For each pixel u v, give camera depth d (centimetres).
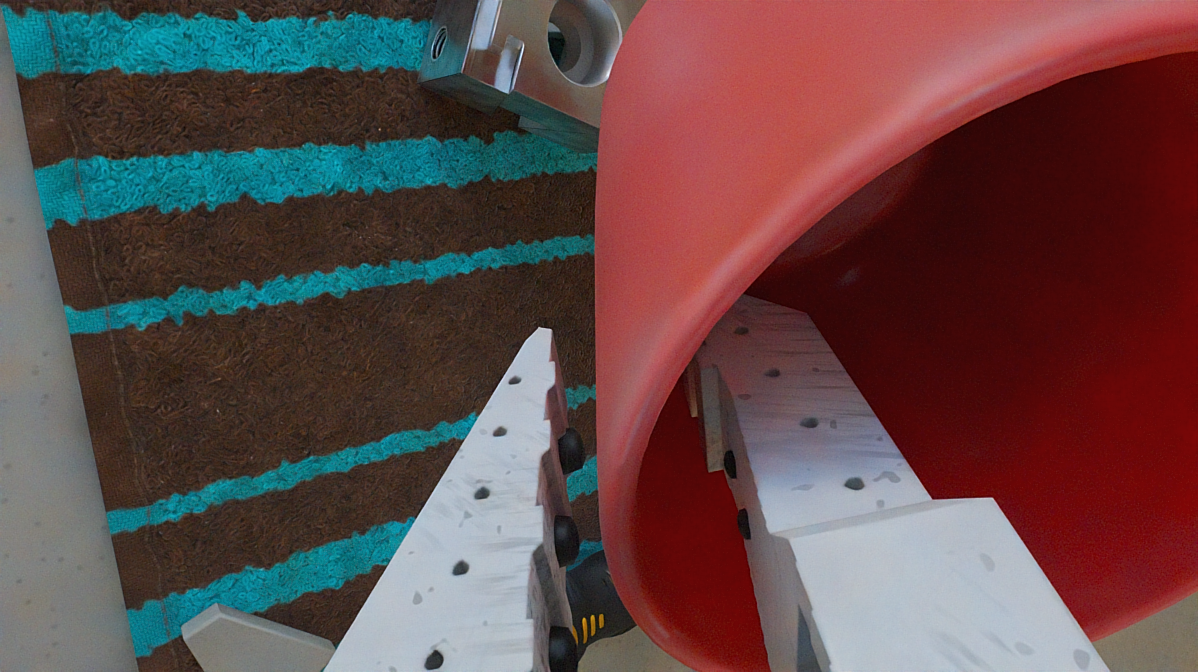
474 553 8.1
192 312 18.6
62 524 18.2
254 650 19.9
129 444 18.3
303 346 20.2
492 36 18.2
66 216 17.0
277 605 20.9
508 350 23.6
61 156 16.8
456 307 22.5
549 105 19.3
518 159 22.9
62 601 18.4
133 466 18.4
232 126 18.5
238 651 19.7
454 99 21.3
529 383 10.4
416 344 22.0
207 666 19.3
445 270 22.1
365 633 7.5
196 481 19.3
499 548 8.1
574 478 25.8
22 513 17.7
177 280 18.4
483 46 18.6
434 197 21.6
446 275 22.2
